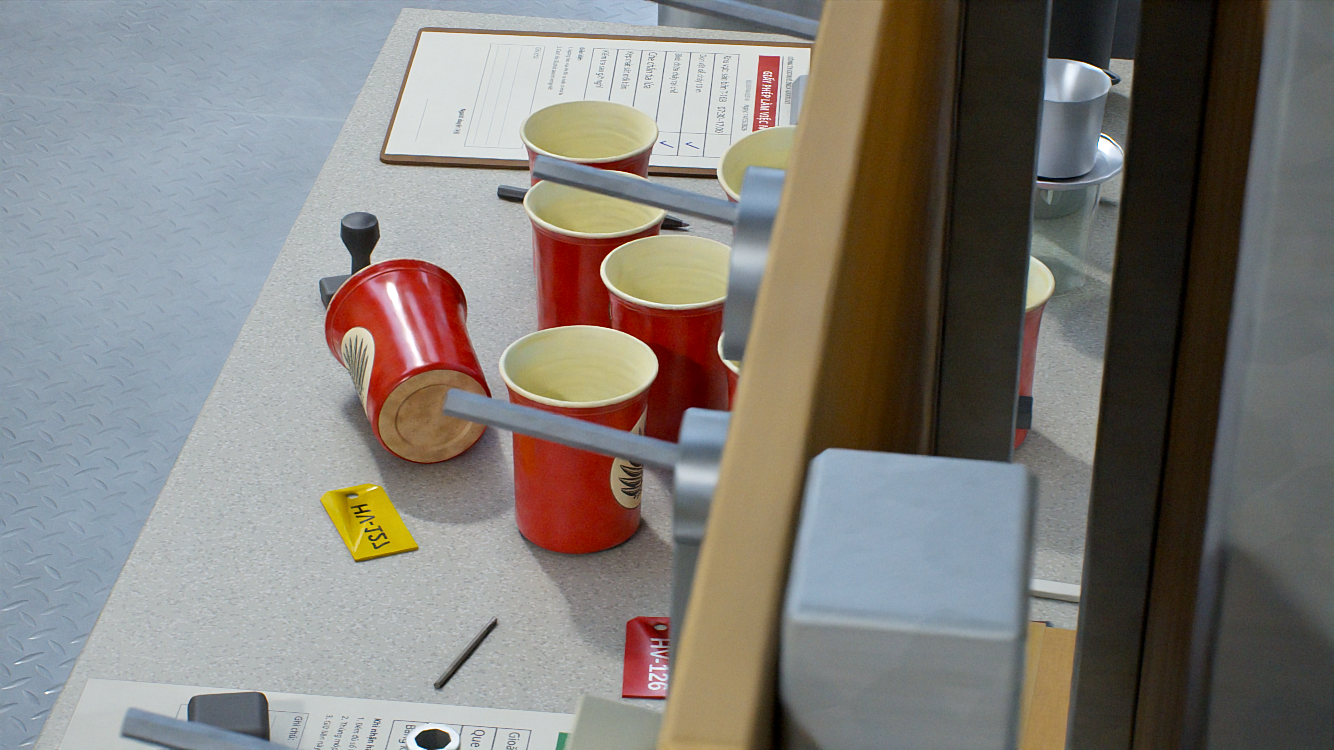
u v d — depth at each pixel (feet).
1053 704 5.163
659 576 6.047
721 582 1.343
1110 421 3.549
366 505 6.228
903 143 2.226
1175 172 3.388
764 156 6.833
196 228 12.468
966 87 3.623
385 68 7.954
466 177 7.452
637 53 8.027
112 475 10.920
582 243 6.483
